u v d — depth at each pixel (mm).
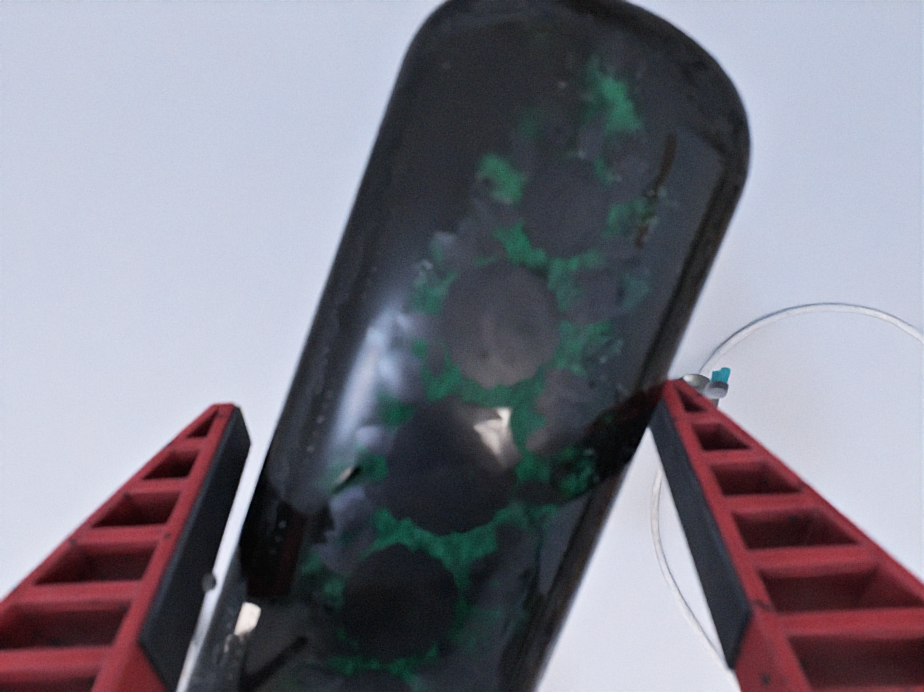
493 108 104
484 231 107
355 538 113
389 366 109
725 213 113
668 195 109
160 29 549
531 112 105
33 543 502
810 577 95
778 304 445
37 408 518
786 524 104
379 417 110
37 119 555
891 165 447
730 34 476
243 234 512
